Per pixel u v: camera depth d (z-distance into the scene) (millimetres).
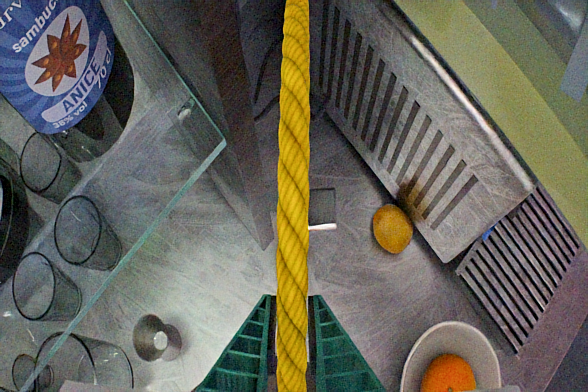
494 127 401
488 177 436
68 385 90
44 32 211
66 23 223
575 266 675
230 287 675
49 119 259
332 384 134
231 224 694
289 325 172
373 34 466
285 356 175
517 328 624
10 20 188
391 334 660
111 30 283
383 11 429
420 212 622
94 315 666
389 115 540
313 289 674
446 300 668
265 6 726
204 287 675
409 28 421
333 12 507
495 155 406
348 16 486
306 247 172
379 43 467
